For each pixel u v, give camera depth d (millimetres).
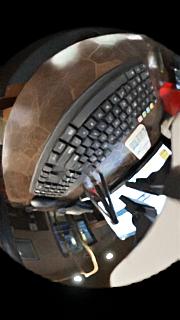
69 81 69
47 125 100
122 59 52
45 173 131
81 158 150
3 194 689
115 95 91
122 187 338
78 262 707
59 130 101
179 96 69
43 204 196
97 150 155
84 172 195
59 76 57
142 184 52
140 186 53
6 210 250
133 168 377
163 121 228
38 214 1577
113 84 77
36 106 72
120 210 308
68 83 70
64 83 68
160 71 65
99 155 177
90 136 132
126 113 125
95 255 1222
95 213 576
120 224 281
